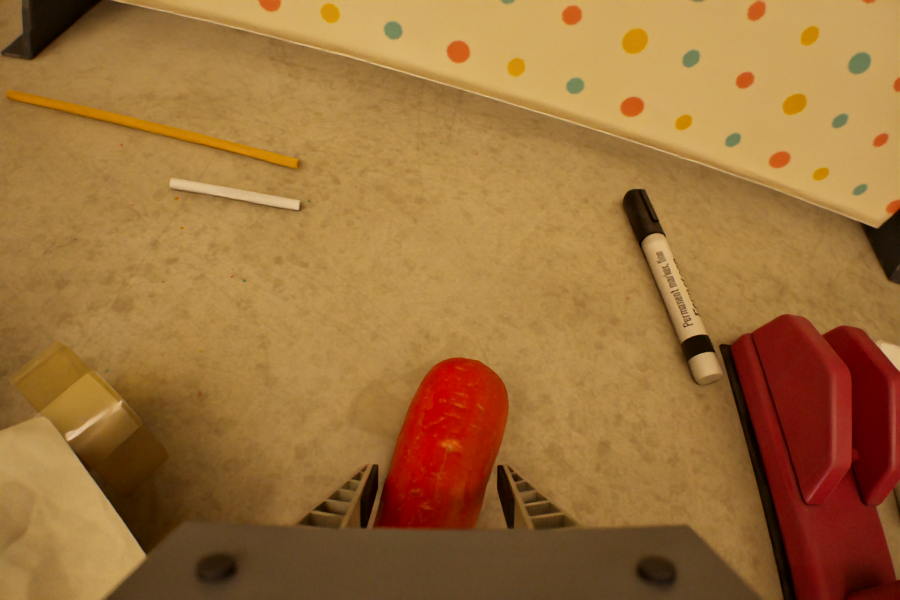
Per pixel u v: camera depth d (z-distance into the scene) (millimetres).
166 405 201
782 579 213
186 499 183
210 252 248
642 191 330
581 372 258
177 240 248
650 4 268
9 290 211
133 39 334
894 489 257
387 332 245
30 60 300
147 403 200
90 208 247
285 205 272
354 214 285
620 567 79
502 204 318
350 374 228
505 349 255
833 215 411
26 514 118
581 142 378
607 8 273
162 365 211
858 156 322
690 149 335
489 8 280
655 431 247
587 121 327
